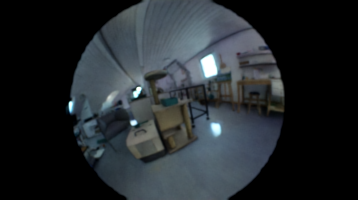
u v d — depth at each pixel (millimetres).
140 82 5823
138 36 791
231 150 512
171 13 471
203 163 508
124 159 621
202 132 1031
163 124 815
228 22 477
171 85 5064
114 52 1275
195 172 431
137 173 436
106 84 2359
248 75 1085
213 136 857
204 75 2601
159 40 1218
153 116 1304
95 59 791
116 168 411
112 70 2111
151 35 961
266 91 678
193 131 1129
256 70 696
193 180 349
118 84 3666
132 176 377
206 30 967
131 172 430
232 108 1481
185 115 831
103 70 1537
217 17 451
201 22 712
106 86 2471
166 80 4860
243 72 1187
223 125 1009
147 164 589
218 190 164
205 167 454
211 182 274
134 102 1113
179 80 4539
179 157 666
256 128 547
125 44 1049
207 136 902
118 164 495
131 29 626
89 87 1190
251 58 801
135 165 552
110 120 1123
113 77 2582
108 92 3044
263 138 324
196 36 1241
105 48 792
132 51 1405
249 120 789
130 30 644
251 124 683
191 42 1528
